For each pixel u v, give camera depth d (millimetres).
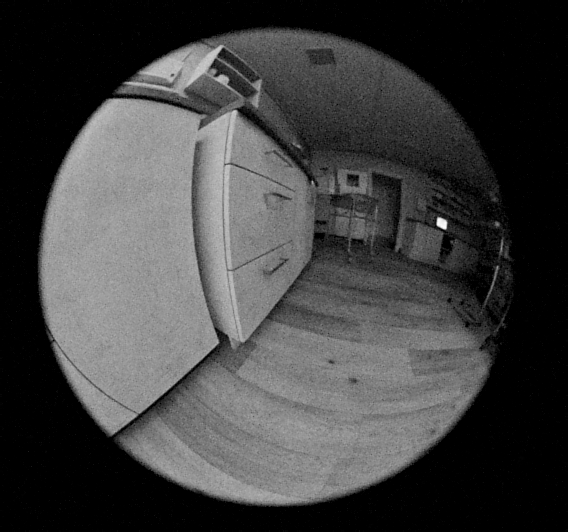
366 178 2316
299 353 532
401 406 171
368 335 584
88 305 68
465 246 1071
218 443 139
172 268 263
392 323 629
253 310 503
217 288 412
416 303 765
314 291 1035
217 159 260
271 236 530
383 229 3635
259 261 482
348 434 160
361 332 614
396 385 272
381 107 577
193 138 197
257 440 176
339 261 1733
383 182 3151
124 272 152
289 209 650
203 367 418
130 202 136
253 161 324
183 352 298
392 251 2706
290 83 621
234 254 353
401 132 864
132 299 170
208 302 474
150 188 166
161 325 238
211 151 258
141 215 167
